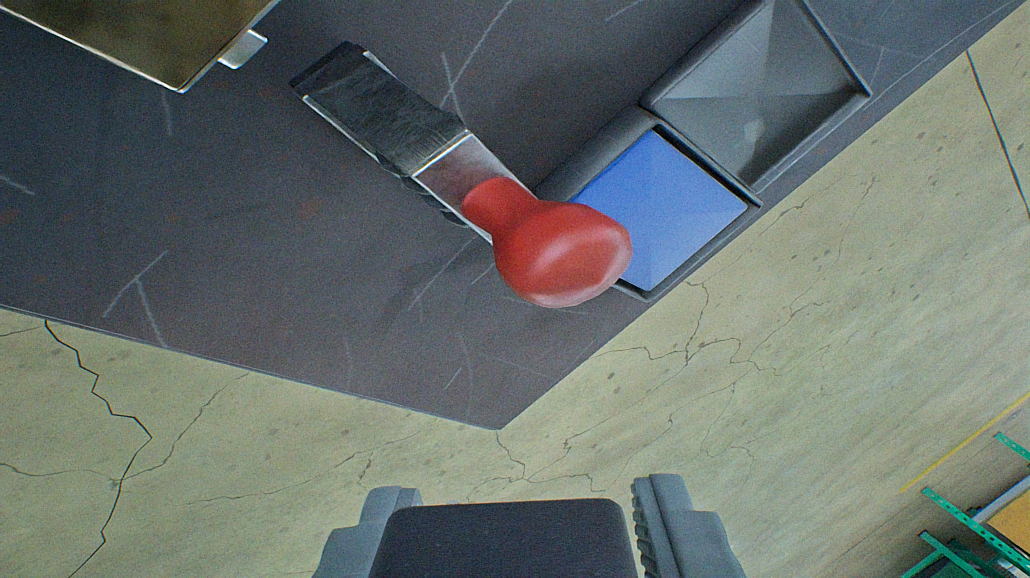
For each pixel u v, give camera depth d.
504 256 0.269
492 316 0.457
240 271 0.354
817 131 0.476
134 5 0.232
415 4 0.310
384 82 0.289
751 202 0.480
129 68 0.244
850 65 0.442
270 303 0.374
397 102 0.284
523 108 0.368
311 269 0.372
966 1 0.470
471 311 0.445
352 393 0.446
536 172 0.398
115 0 0.229
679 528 0.213
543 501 0.155
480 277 0.430
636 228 0.439
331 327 0.403
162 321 0.352
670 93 0.401
